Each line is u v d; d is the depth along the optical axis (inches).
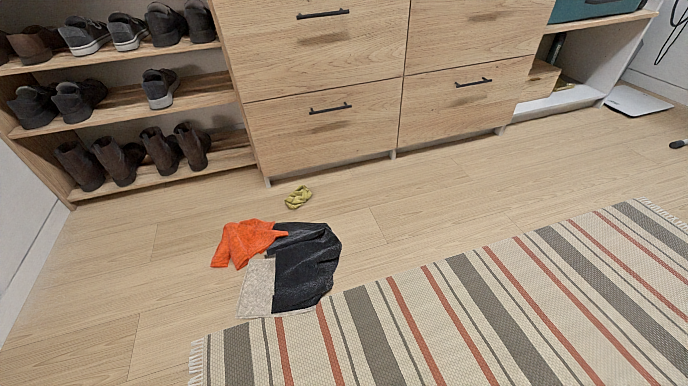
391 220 45.31
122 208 49.55
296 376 30.36
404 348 31.88
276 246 40.10
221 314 35.64
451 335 32.65
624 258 38.73
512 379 29.42
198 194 51.32
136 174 51.92
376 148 52.13
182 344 33.30
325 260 38.97
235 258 39.75
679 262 38.00
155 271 40.38
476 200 47.65
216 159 54.95
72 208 49.21
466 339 32.29
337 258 40.32
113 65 49.75
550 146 57.29
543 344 31.62
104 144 48.55
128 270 40.67
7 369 32.14
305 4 35.01
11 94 42.40
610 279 36.68
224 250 40.61
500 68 48.92
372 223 45.03
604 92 64.68
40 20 43.68
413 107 48.85
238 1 32.95
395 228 44.15
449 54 44.60
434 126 52.77
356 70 41.99
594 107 67.26
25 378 31.42
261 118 42.44
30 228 41.26
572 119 63.97
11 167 40.59
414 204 47.55
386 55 41.86
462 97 50.46
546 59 72.25
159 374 31.19
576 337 32.00
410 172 53.33
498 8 42.22
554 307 34.44
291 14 35.25
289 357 31.69
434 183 50.96
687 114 63.60
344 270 39.33
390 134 51.05
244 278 38.68
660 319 33.00
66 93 43.90
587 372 29.60
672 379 28.89
